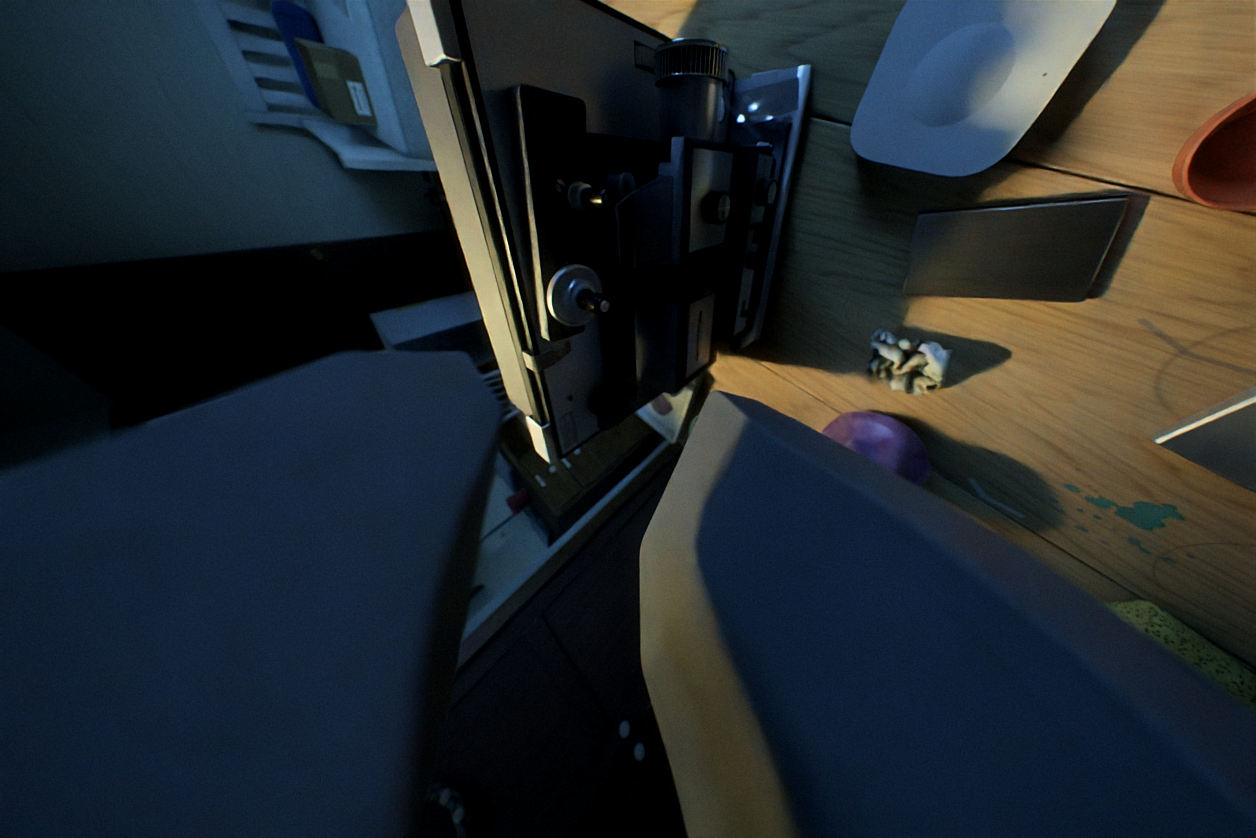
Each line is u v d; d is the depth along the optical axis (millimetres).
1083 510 241
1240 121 146
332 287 2218
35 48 1264
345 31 1415
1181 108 158
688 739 60
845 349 308
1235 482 185
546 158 156
